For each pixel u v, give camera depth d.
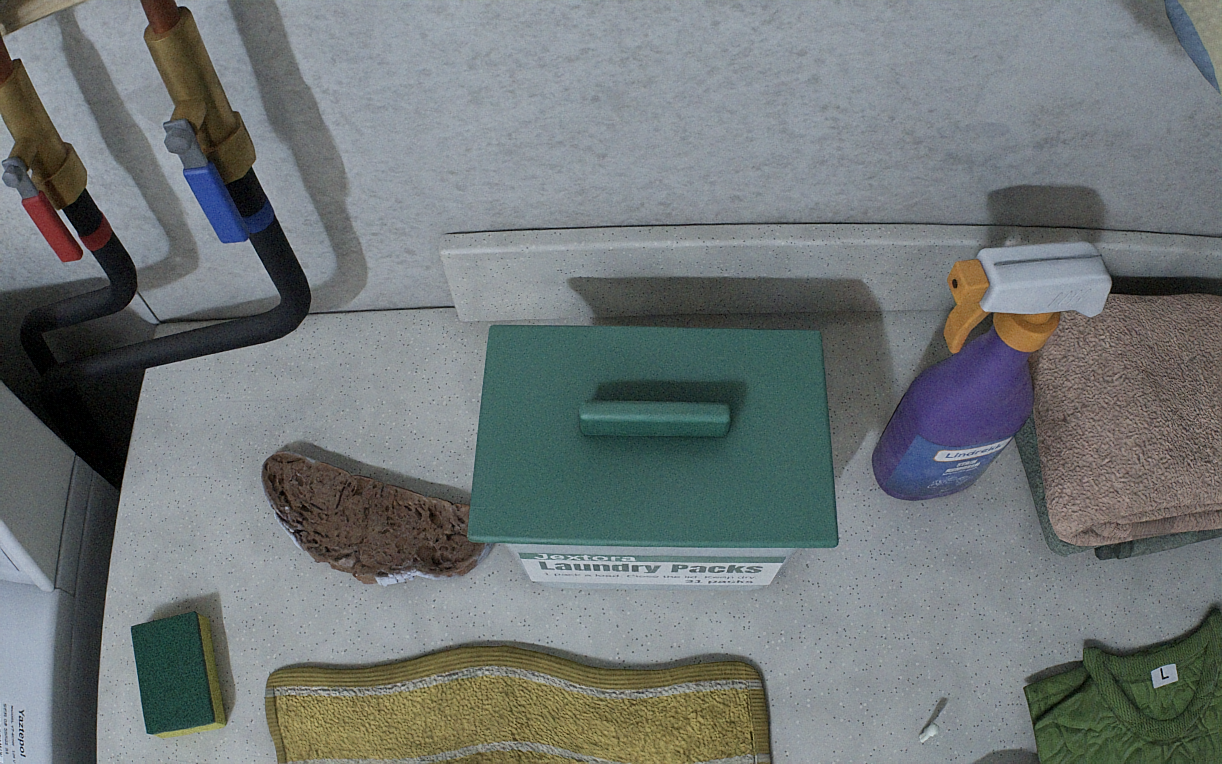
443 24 0.444
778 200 0.588
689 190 0.576
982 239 0.601
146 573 0.575
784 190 0.578
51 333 0.681
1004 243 0.601
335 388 0.646
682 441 0.482
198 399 0.641
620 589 0.577
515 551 0.498
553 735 0.525
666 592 0.577
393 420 0.634
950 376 0.495
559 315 0.667
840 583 0.579
